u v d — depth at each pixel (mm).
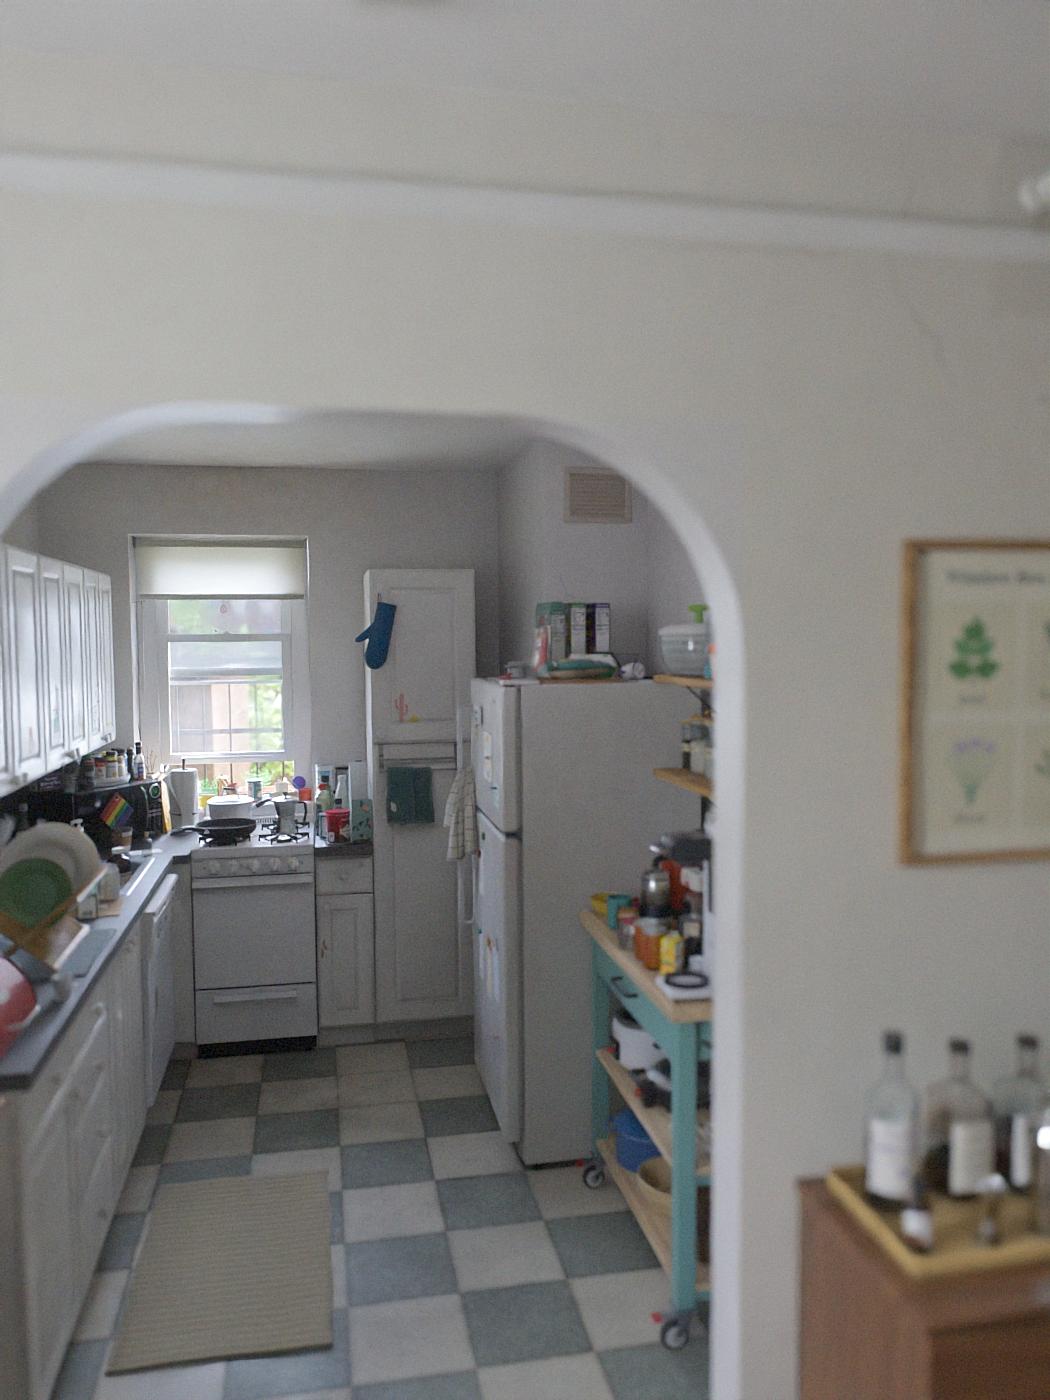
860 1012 1768
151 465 4863
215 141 1489
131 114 1466
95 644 4412
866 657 1731
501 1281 2934
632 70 1498
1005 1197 1671
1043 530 1780
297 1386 2528
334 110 1517
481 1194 3392
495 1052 3667
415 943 4618
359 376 1547
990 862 1776
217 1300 2851
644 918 2934
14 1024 2334
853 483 1708
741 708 1700
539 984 3491
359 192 1513
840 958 1755
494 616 5216
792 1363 1784
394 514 5091
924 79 1528
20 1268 2197
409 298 1554
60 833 3052
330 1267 2991
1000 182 1726
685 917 2967
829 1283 1652
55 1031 2392
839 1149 1776
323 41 1419
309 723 5240
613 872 3517
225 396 1512
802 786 1723
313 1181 3464
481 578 5192
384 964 4597
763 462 1676
